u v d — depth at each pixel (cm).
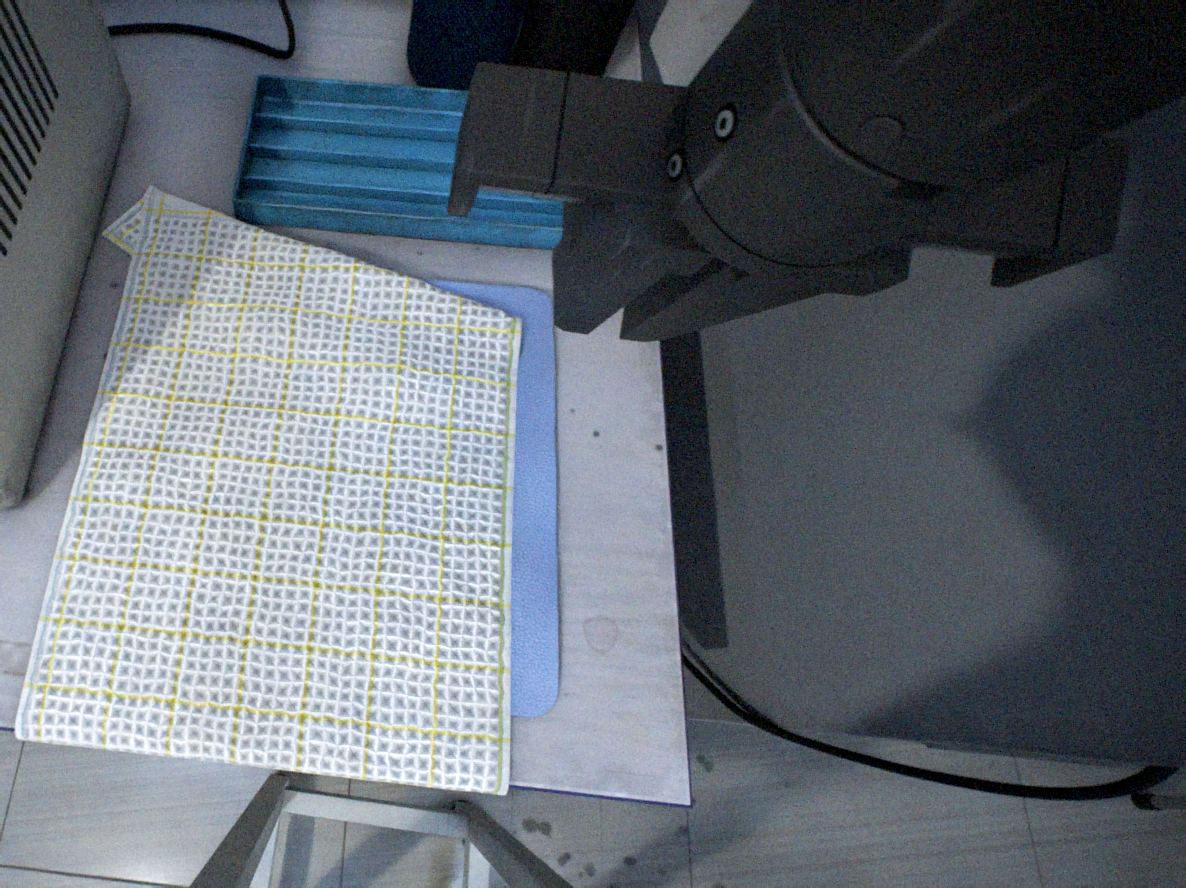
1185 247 22.1
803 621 38.6
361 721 33.3
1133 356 23.3
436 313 40.3
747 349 47.0
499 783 32.6
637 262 15.4
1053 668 24.9
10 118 31.8
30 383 36.3
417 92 45.8
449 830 88.0
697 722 105.6
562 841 99.9
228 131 47.1
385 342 39.7
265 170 45.4
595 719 34.0
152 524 36.6
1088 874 98.6
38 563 36.6
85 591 35.4
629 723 33.9
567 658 35.0
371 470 37.6
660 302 19.7
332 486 37.3
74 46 37.5
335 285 41.0
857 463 35.6
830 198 10.5
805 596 38.6
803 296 17.2
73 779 102.7
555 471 38.0
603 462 38.7
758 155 10.8
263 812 71.7
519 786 32.9
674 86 13.3
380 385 38.6
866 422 35.3
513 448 38.2
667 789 32.9
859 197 10.2
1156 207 23.1
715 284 17.2
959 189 9.6
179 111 47.7
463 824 88.2
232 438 38.0
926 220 10.9
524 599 35.5
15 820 100.8
